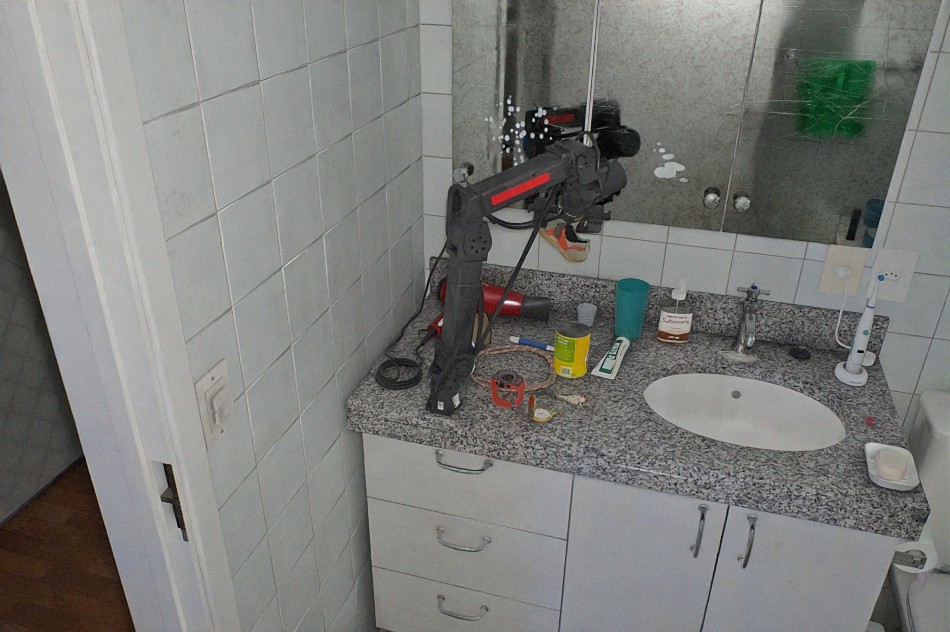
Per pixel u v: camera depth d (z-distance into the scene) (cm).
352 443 170.0
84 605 215.9
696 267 180.1
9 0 78.3
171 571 117.0
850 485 135.9
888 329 173.8
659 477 143.4
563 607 173.4
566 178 141.6
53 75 82.2
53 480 256.2
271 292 125.9
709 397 176.6
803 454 143.5
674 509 152.0
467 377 165.6
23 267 244.2
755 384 172.6
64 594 219.2
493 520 167.3
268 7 112.9
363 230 158.8
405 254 185.5
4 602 216.4
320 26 128.8
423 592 184.6
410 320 186.9
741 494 139.9
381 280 172.7
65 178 86.8
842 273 167.0
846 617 152.0
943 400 171.2
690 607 162.5
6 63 83.3
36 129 84.8
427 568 180.4
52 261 94.9
